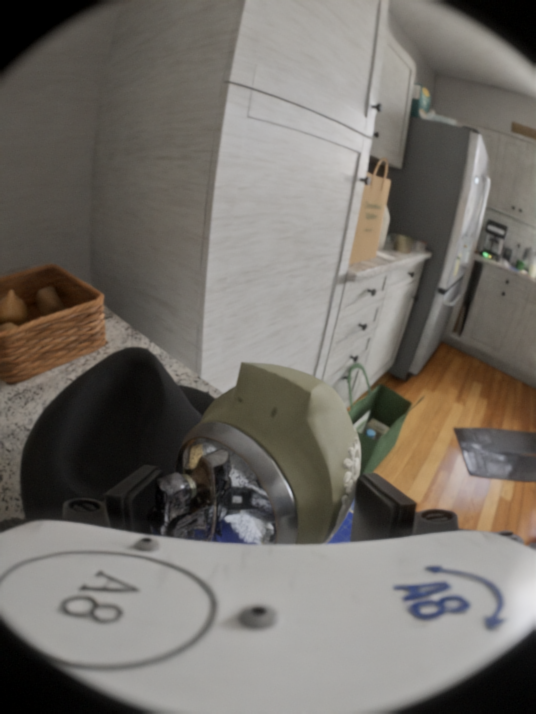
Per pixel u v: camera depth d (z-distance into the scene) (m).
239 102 0.502
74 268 0.964
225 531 0.101
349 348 1.422
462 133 1.468
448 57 1.926
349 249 1.063
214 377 0.795
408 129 1.669
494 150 2.222
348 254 1.071
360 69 0.706
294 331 1.014
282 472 0.101
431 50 1.916
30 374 0.405
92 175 0.857
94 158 0.826
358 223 1.118
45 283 0.602
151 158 0.651
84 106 0.716
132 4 0.530
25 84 0.528
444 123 1.510
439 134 1.561
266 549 0.051
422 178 1.744
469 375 2.510
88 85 0.682
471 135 1.440
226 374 0.839
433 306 1.976
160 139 0.614
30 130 0.628
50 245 0.861
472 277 2.906
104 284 0.966
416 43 1.880
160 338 0.823
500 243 2.424
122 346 0.522
